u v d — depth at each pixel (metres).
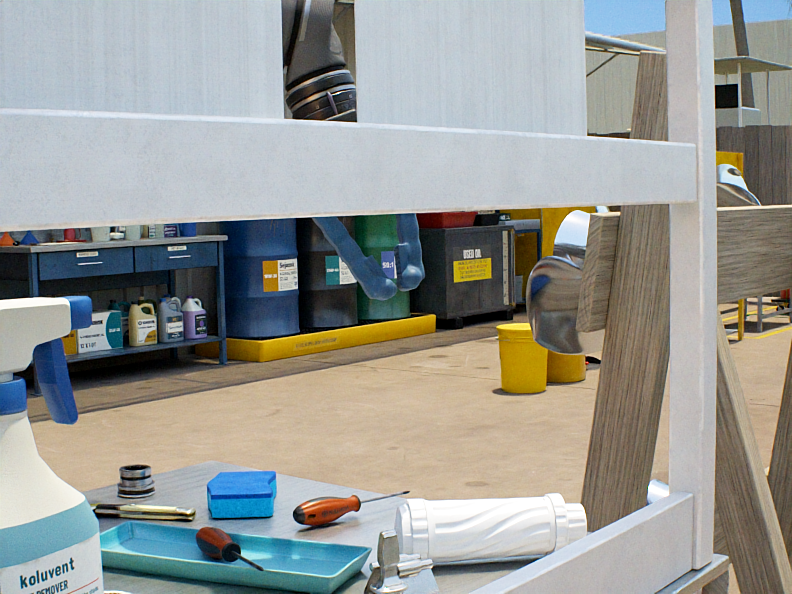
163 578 0.988
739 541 1.581
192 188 0.522
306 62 0.988
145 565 0.997
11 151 0.448
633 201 0.853
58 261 6.855
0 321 0.582
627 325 1.623
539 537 0.999
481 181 0.699
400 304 9.285
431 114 0.698
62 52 0.492
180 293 8.451
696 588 0.951
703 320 0.950
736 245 1.980
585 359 7.569
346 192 0.604
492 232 10.108
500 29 0.753
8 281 7.208
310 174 0.582
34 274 6.725
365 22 0.648
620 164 0.835
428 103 0.695
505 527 0.995
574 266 1.842
